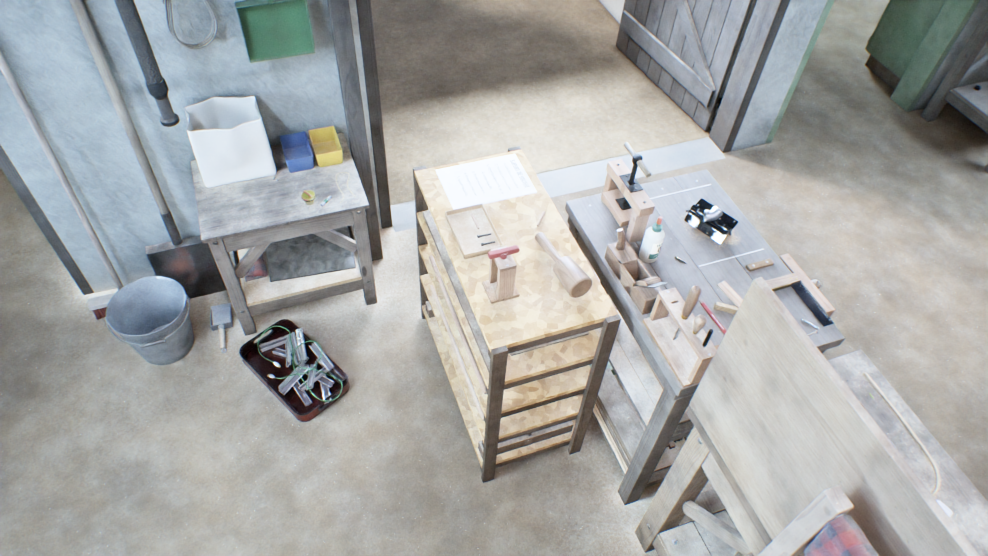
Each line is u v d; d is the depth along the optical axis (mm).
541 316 2026
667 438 2183
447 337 2647
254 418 2730
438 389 2846
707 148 3894
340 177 2722
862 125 4095
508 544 2457
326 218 2638
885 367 3003
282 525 2468
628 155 3834
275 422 2723
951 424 2837
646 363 2368
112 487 2532
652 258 2156
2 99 2332
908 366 3011
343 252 3006
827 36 4713
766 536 1655
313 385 2829
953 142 4025
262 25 2387
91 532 2427
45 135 2476
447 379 2878
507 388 2153
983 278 3356
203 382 2824
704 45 3757
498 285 1995
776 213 3588
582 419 2476
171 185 2809
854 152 3931
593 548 2460
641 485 2452
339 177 2722
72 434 2657
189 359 2890
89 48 2306
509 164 2446
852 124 4097
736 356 1591
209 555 2393
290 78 2637
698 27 3755
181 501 2509
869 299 3244
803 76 4396
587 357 2182
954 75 3909
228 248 2582
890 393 1905
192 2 2309
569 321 2019
